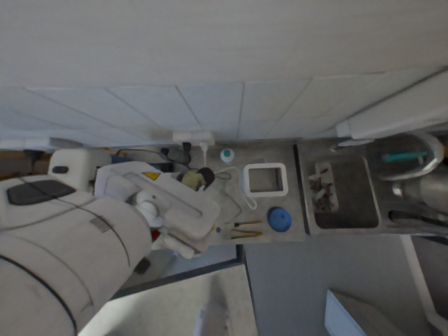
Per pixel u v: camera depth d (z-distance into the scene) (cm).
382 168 61.2
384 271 133.8
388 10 13.3
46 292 5.4
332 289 131.3
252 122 36.6
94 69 17.9
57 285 5.7
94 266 6.7
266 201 58.3
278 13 12.6
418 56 18.9
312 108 30.6
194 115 31.1
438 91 21.5
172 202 15.4
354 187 66.9
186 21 12.9
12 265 5.3
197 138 40.0
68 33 13.8
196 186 24.2
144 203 13.9
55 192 9.1
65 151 27.8
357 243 137.8
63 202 8.4
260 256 136.1
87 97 23.0
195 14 12.4
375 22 14.2
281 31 14.2
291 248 137.1
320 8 12.5
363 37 15.5
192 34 14.0
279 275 133.2
